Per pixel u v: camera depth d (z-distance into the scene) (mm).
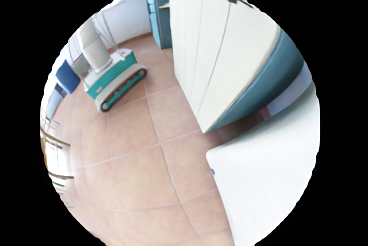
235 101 184
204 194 409
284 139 62
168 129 537
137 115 571
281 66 77
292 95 243
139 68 563
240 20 51
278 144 71
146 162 473
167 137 521
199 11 98
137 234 275
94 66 369
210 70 204
